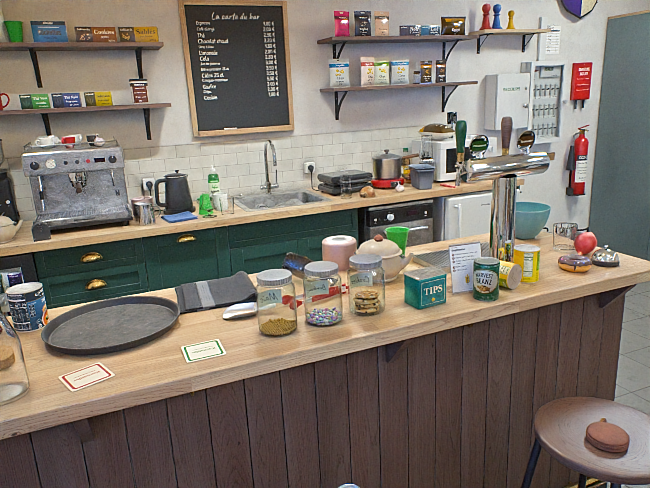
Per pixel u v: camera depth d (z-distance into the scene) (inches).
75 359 51.29
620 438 51.38
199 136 130.85
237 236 118.42
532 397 71.76
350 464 62.73
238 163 137.77
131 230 108.06
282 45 134.81
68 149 107.14
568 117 176.87
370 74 139.08
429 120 156.94
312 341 52.46
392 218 131.01
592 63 173.46
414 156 143.15
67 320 60.09
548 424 55.62
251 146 138.06
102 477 51.14
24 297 57.09
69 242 103.74
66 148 109.75
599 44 174.80
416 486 67.28
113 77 122.52
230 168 137.27
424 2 147.80
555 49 168.38
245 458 56.75
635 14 164.45
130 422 50.96
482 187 138.94
